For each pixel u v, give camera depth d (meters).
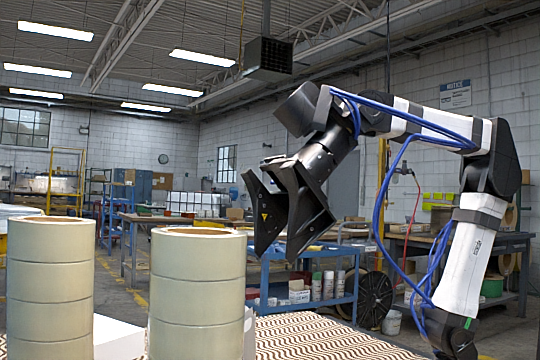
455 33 5.945
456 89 6.226
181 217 5.358
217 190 12.563
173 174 14.790
